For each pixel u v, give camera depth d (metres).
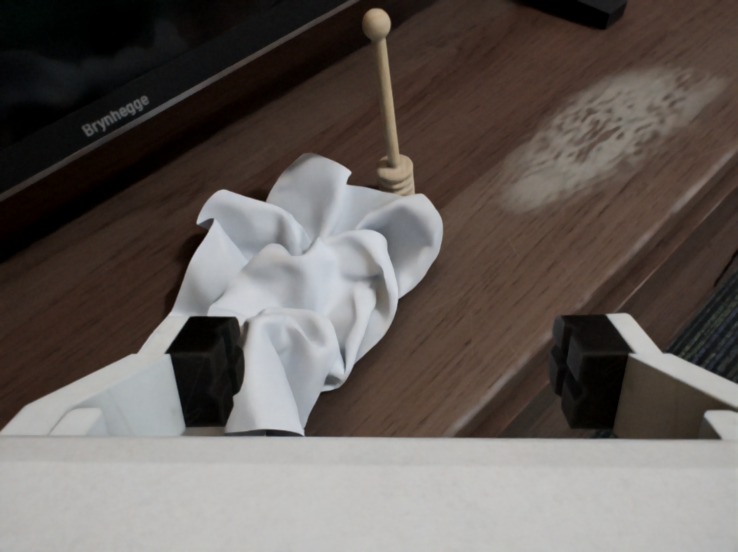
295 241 0.263
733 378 0.774
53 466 0.062
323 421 0.230
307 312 0.224
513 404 0.250
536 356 0.241
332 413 0.231
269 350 0.195
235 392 0.116
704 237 0.343
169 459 0.063
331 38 0.427
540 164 0.308
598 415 0.102
